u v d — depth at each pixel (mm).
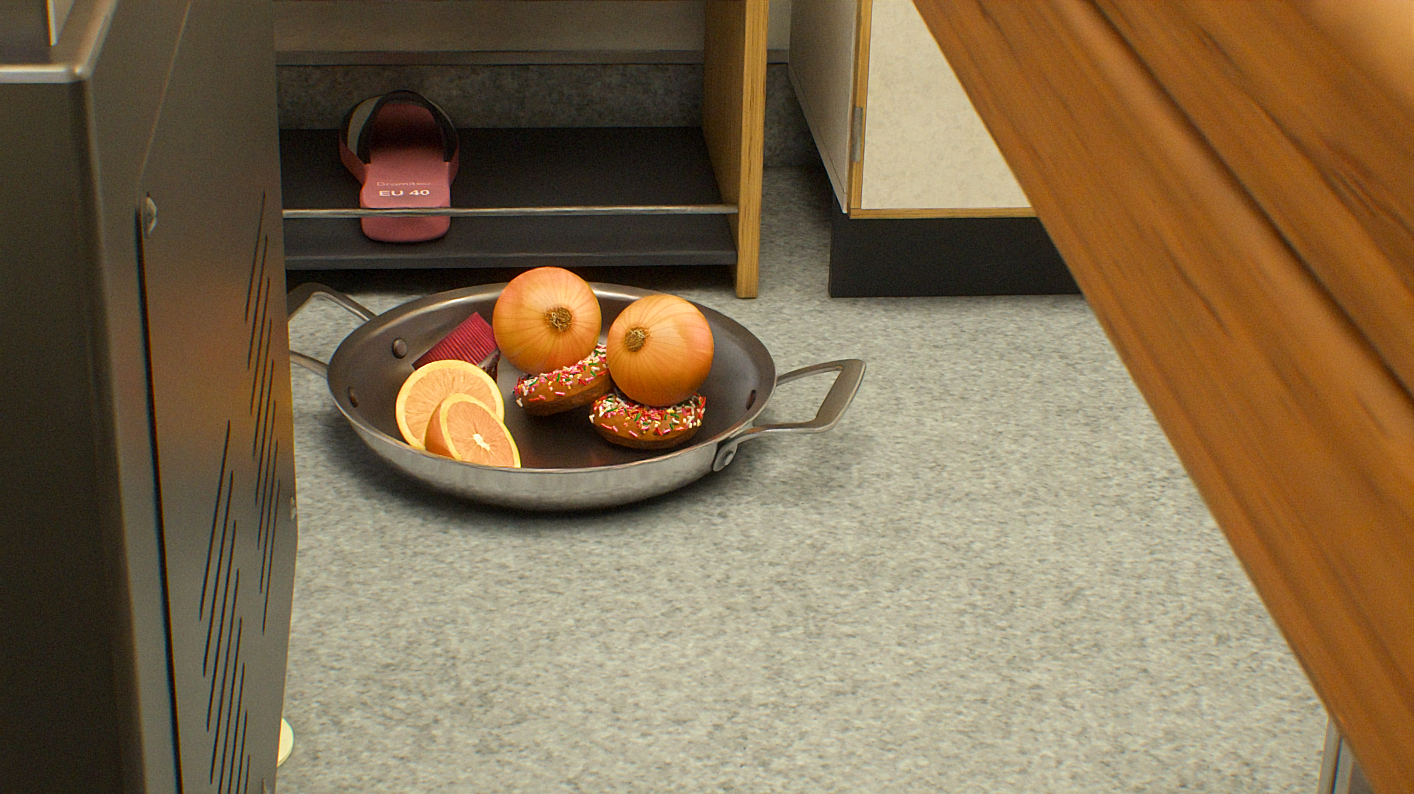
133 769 712
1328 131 193
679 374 1786
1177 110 241
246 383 1085
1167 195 237
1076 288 2099
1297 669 1573
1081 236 270
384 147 2187
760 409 1766
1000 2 307
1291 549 204
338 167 2201
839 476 1792
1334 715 195
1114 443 1852
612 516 1728
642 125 2324
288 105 2281
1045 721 1511
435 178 2109
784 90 2325
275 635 1235
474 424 1740
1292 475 203
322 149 2240
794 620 1610
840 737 1489
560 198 2149
